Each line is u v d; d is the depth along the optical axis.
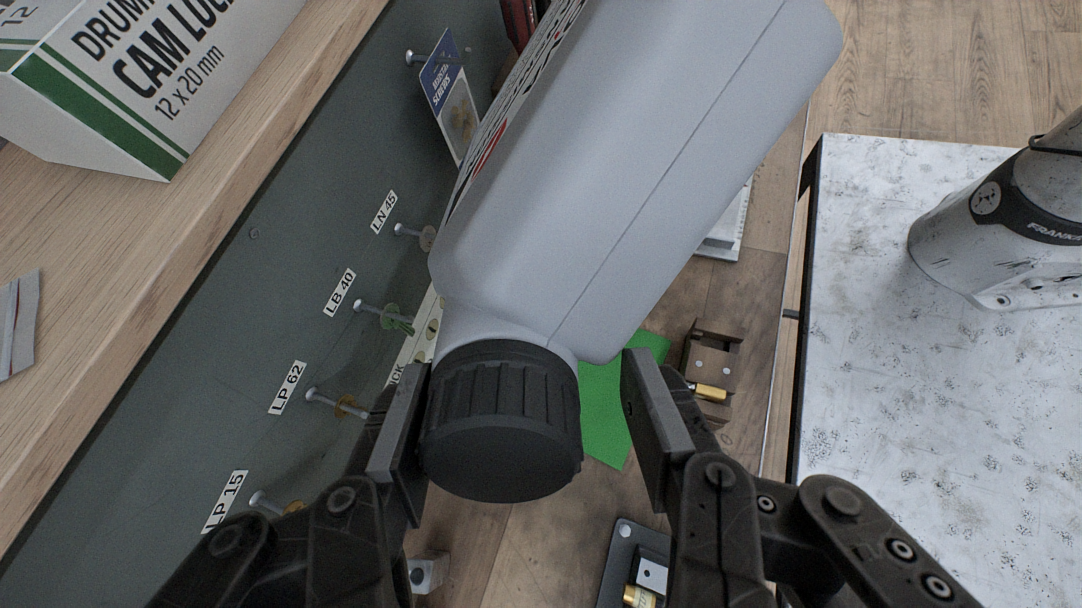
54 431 0.168
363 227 0.326
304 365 0.301
